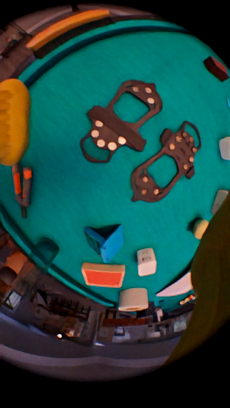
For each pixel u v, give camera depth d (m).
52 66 0.135
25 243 0.337
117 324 1.510
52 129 0.204
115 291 0.417
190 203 0.194
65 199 0.260
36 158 0.237
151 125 0.163
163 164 0.184
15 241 0.341
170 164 0.180
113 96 0.156
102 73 0.135
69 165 0.227
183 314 1.178
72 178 0.237
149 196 0.209
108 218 0.254
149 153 0.184
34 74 0.129
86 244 0.303
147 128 0.167
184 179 0.181
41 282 2.587
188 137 0.142
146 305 0.276
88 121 0.186
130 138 0.171
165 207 0.214
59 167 0.234
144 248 0.268
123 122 0.167
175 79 0.096
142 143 0.169
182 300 0.446
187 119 0.132
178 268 0.282
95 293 0.466
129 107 0.159
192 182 0.177
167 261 0.274
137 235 0.256
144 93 0.132
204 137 0.131
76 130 0.197
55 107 0.184
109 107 0.160
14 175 0.236
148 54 0.079
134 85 0.130
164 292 0.342
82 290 0.402
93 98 0.165
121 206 0.236
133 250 0.278
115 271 0.290
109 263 0.320
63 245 0.328
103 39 0.075
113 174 0.215
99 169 0.218
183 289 0.250
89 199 0.246
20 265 0.492
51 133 0.208
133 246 0.272
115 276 0.305
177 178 0.179
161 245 0.254
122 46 0.082
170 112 0.140
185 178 0.180
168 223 0.226
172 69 0.083
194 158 0.158
